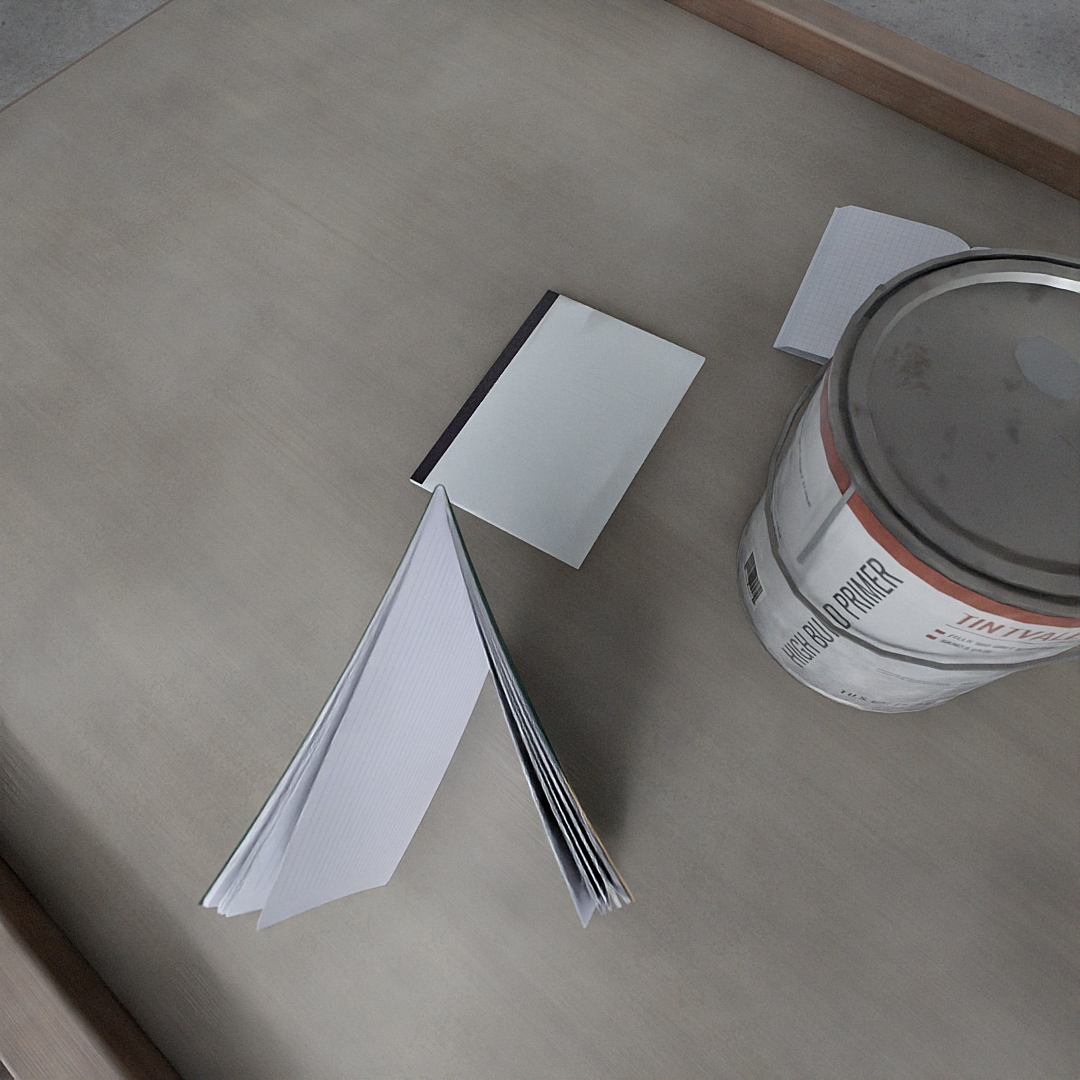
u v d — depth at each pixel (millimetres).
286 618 468
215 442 518
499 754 432
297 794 229
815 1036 374
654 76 646
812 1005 379
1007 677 439
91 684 455
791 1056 371
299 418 524
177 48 681
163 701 450
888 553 287
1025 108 573
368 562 480
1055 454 284
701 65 649
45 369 547
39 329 562
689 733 433
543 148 616
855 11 1015
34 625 471
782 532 371
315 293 566
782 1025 376
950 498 280
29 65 1027
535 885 405
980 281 317
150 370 544
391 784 324
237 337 552
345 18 689
